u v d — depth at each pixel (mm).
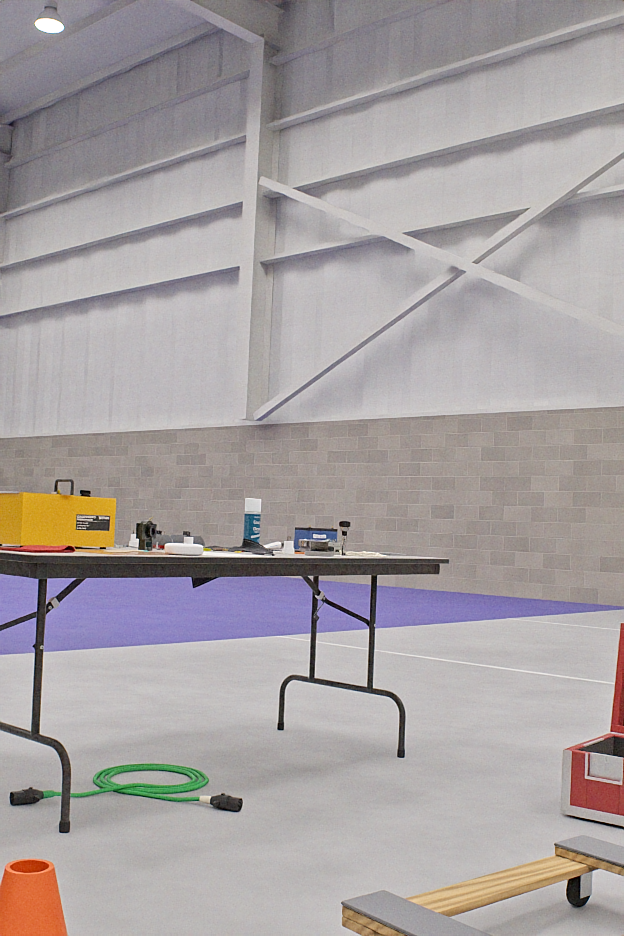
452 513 14404
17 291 22975
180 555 2987
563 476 13272
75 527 3146
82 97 21733
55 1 17966
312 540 3793
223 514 17589
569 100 13770
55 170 22220
